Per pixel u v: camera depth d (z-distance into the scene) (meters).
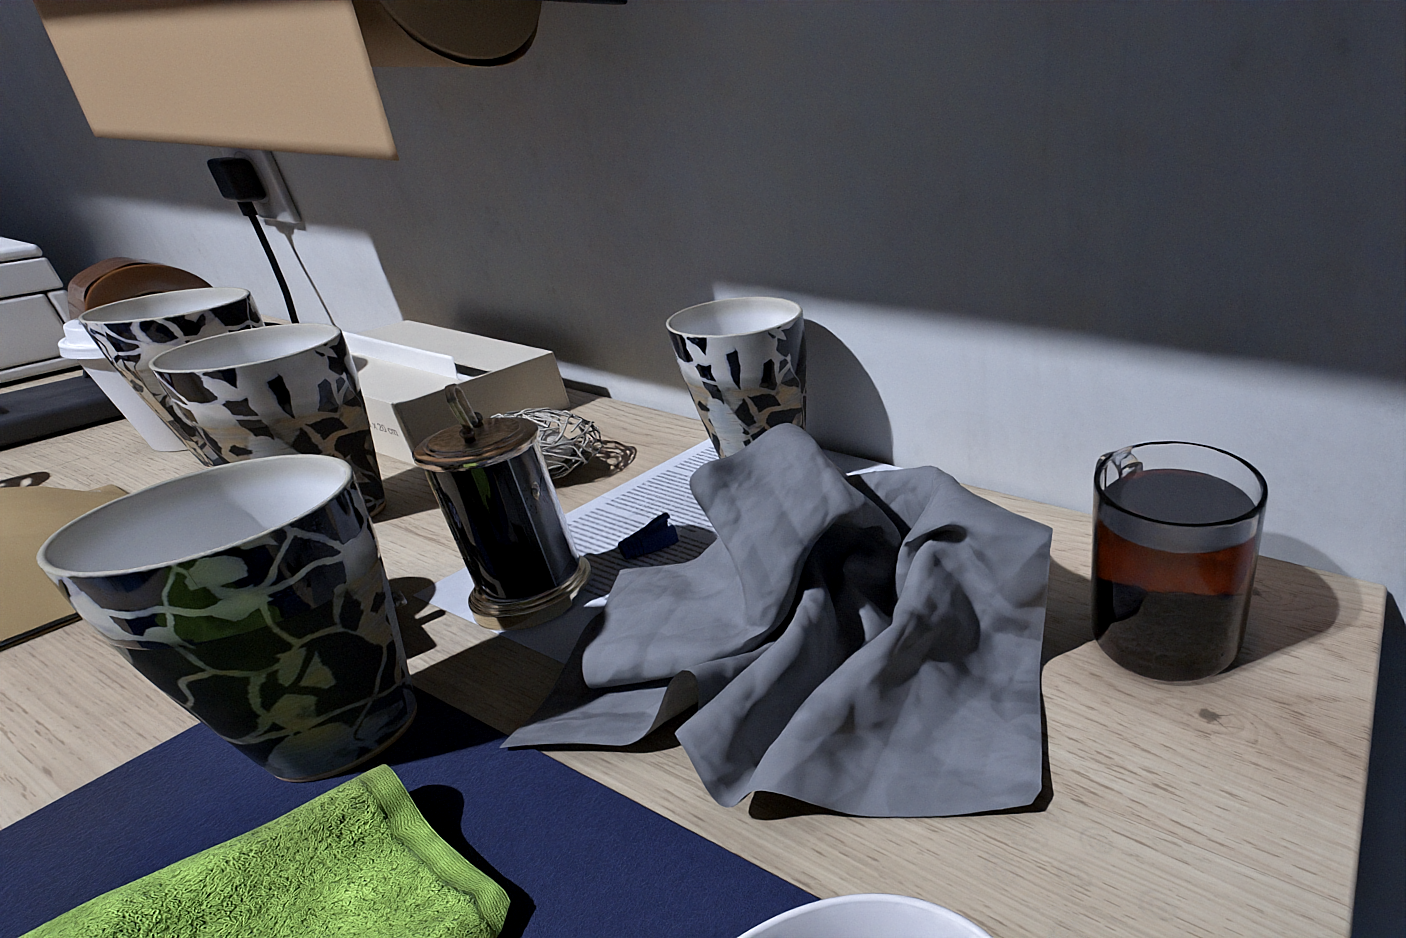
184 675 0.267
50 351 0.717
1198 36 0.355
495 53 0.445
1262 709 0.347
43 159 0.990
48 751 0.330
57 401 0.614
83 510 0.459
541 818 0.297
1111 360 0.447
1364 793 0.308
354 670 0.303
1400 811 0.498
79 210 1.011
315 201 0.749
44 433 0.600
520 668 0.373
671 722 0.342
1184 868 0.280
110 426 0.623
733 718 0.302
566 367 0.687
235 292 0.555
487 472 0.365
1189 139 0.376
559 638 0.391
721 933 0.257
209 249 0.895
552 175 0.586
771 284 0.537
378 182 0.689
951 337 0.490
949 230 0.457
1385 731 0.476
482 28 0.437
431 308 0.742
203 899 0.240
